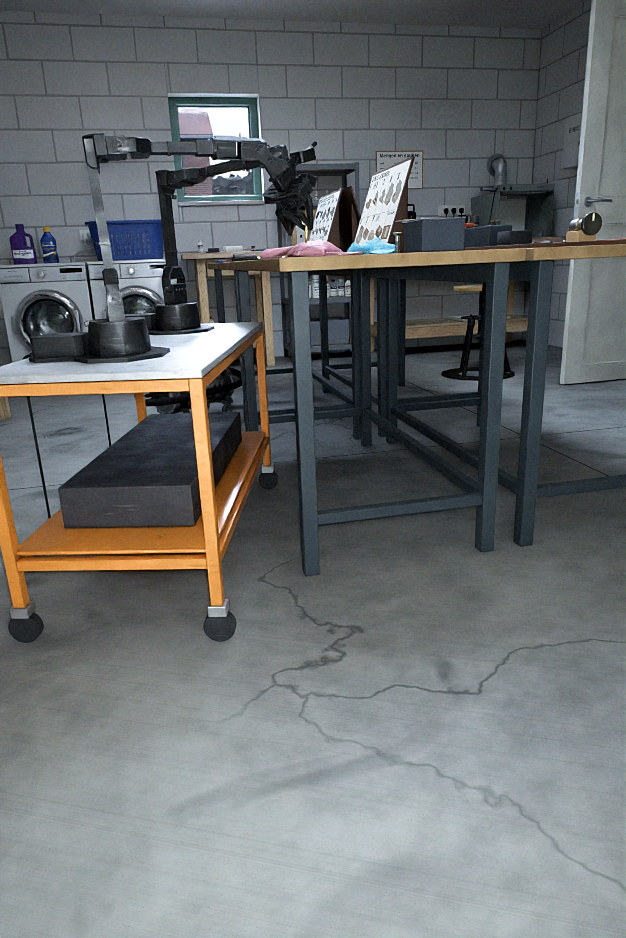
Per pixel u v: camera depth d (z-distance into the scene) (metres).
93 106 4.740
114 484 1.456
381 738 1.097
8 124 4.661
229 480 1.763
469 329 4.208
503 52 5.245
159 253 4.689
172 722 1.157
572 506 2.058
